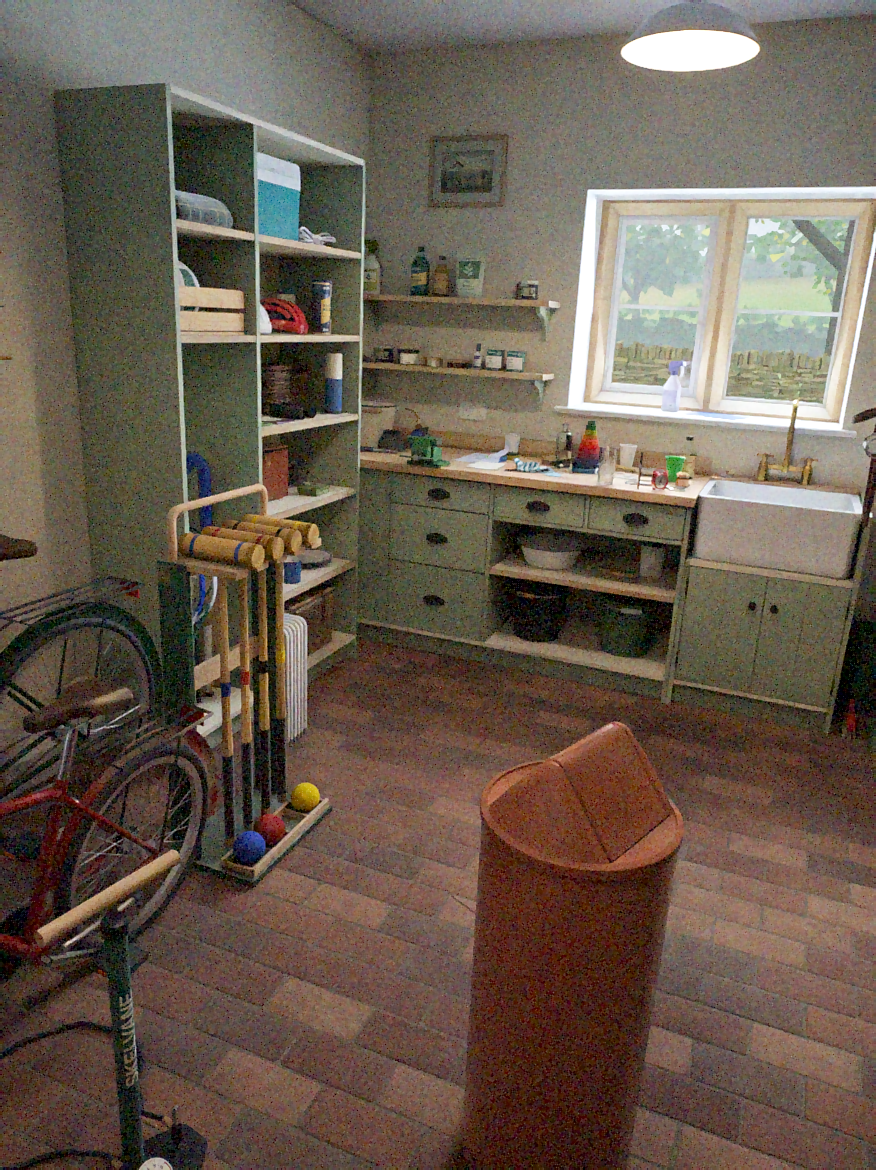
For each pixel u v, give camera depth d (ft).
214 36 9.988
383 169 13.589
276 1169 5.222
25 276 8.146
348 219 11.252
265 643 8.060
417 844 8.514
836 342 12.861
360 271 11.374
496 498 12.182
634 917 4.380
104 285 8.462
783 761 10.527
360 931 7.273
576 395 13.771
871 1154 5.502
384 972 6.832
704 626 11.491
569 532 13.894
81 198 8.302
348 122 12.935
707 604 11.399
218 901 7.557
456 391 14.073
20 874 7.792
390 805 9.177
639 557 13.541
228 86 10.346
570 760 4.436
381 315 14.242
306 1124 5.520
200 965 6.812
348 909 7.535
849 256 12.512
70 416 8.915
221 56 10.150
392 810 9.080
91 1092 5.671
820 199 12.222
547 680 12.587
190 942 7.053
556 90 12.303
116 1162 5.073
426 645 13.421
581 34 11.910
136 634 8.647
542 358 13.380
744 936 7.437
